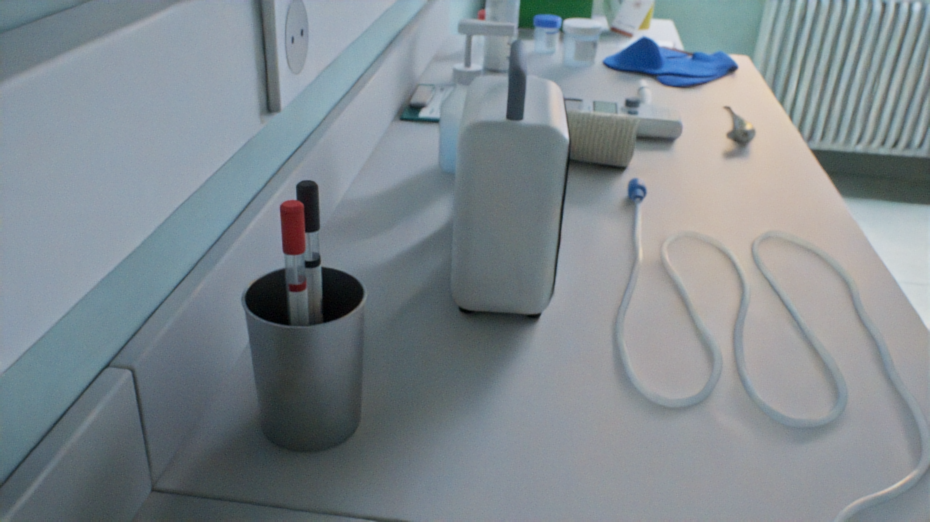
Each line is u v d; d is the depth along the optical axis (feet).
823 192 3.145
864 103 10.516
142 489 1.604
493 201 2.067
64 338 1.389
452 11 5.599
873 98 10.715
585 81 4.337
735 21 10.674
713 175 3.252
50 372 1.359
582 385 2.015
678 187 3.131
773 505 1.687
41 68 1.013
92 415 1.399
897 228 9.927
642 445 1.831
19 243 1.001
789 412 1.956
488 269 2.159
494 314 2.284
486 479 1.718
